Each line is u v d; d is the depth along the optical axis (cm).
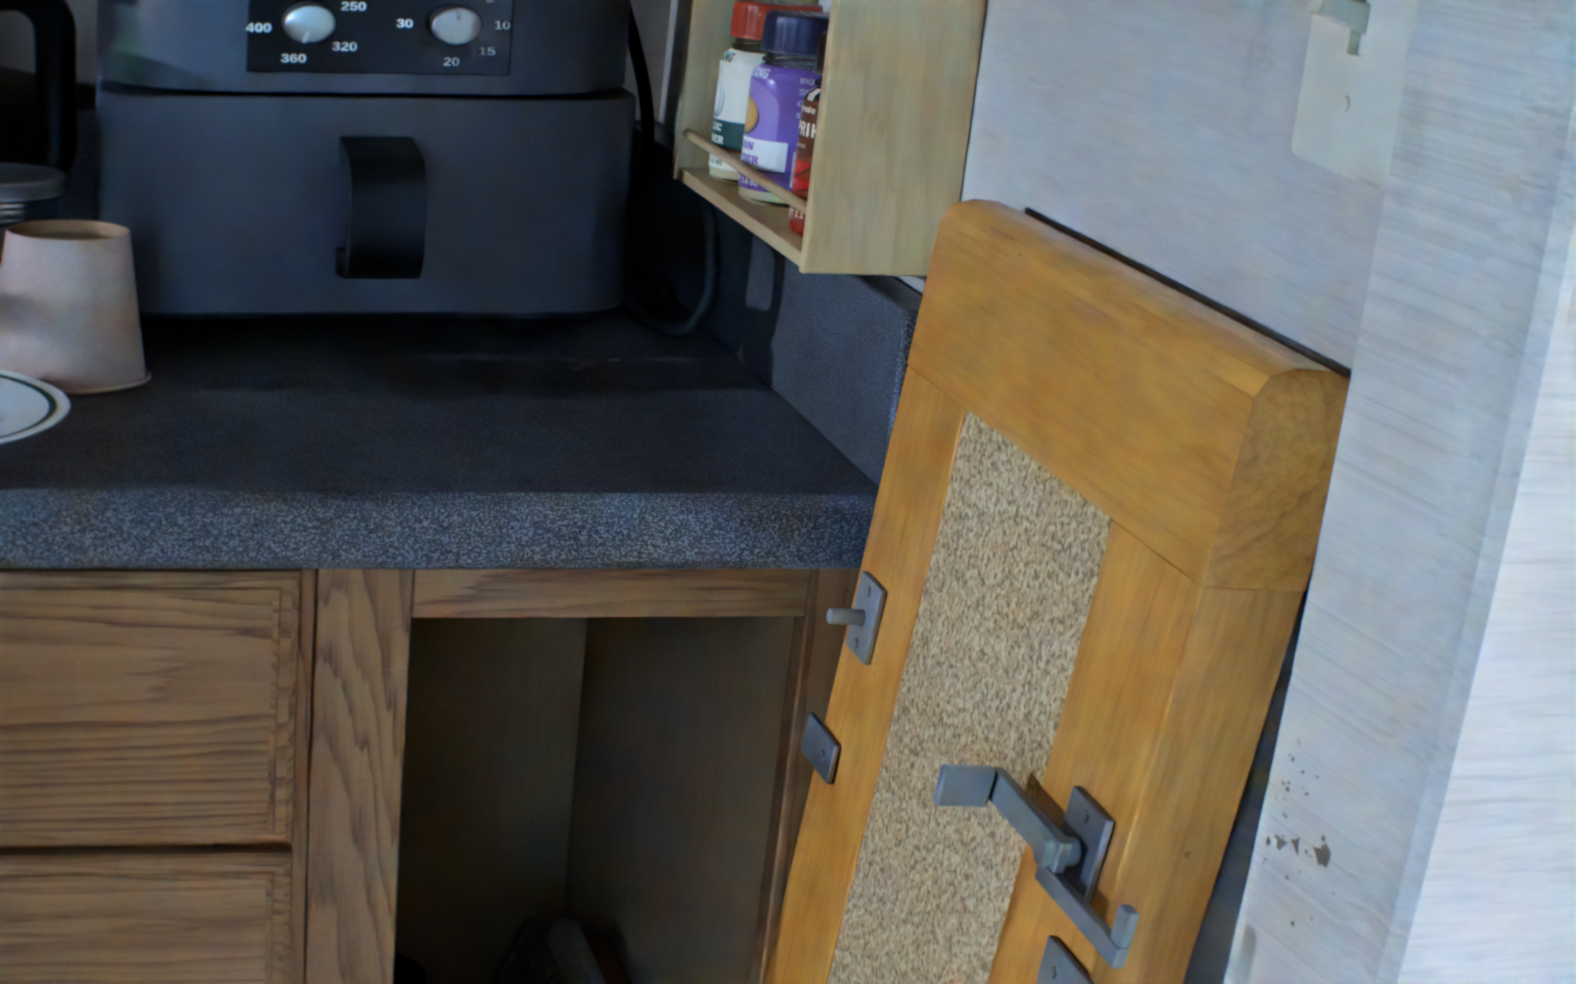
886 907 104.1
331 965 121.9
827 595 120.4
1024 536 94.5
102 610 110.4
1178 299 87.7
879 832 105.8
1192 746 82.5
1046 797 89.9
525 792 187.0
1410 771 73.2
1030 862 90.6
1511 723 71.3
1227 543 79.9
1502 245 68.3
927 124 112.3
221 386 127.4
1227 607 80.8
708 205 143.7
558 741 186.1
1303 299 82.7
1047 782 90.0
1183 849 84.0
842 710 111.4
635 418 127.2
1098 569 88.0
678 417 128.0
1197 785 83.1
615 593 117.9
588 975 166.7
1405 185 72.2
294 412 123.5
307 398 126.3
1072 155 101.6
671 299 153.5
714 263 142.1
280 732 114.9
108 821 114.2
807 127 116.6
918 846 101.4
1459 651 70.6
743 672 142.1
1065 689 89.6
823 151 111.7
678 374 137.1
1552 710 71.5
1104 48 98.5
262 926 118.0
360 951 121.9
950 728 99.5
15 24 158.6
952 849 98.0
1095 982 85.2
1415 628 72.5
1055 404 92.7
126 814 114.3
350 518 109.8
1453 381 70.3
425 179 126.3
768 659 137.2
